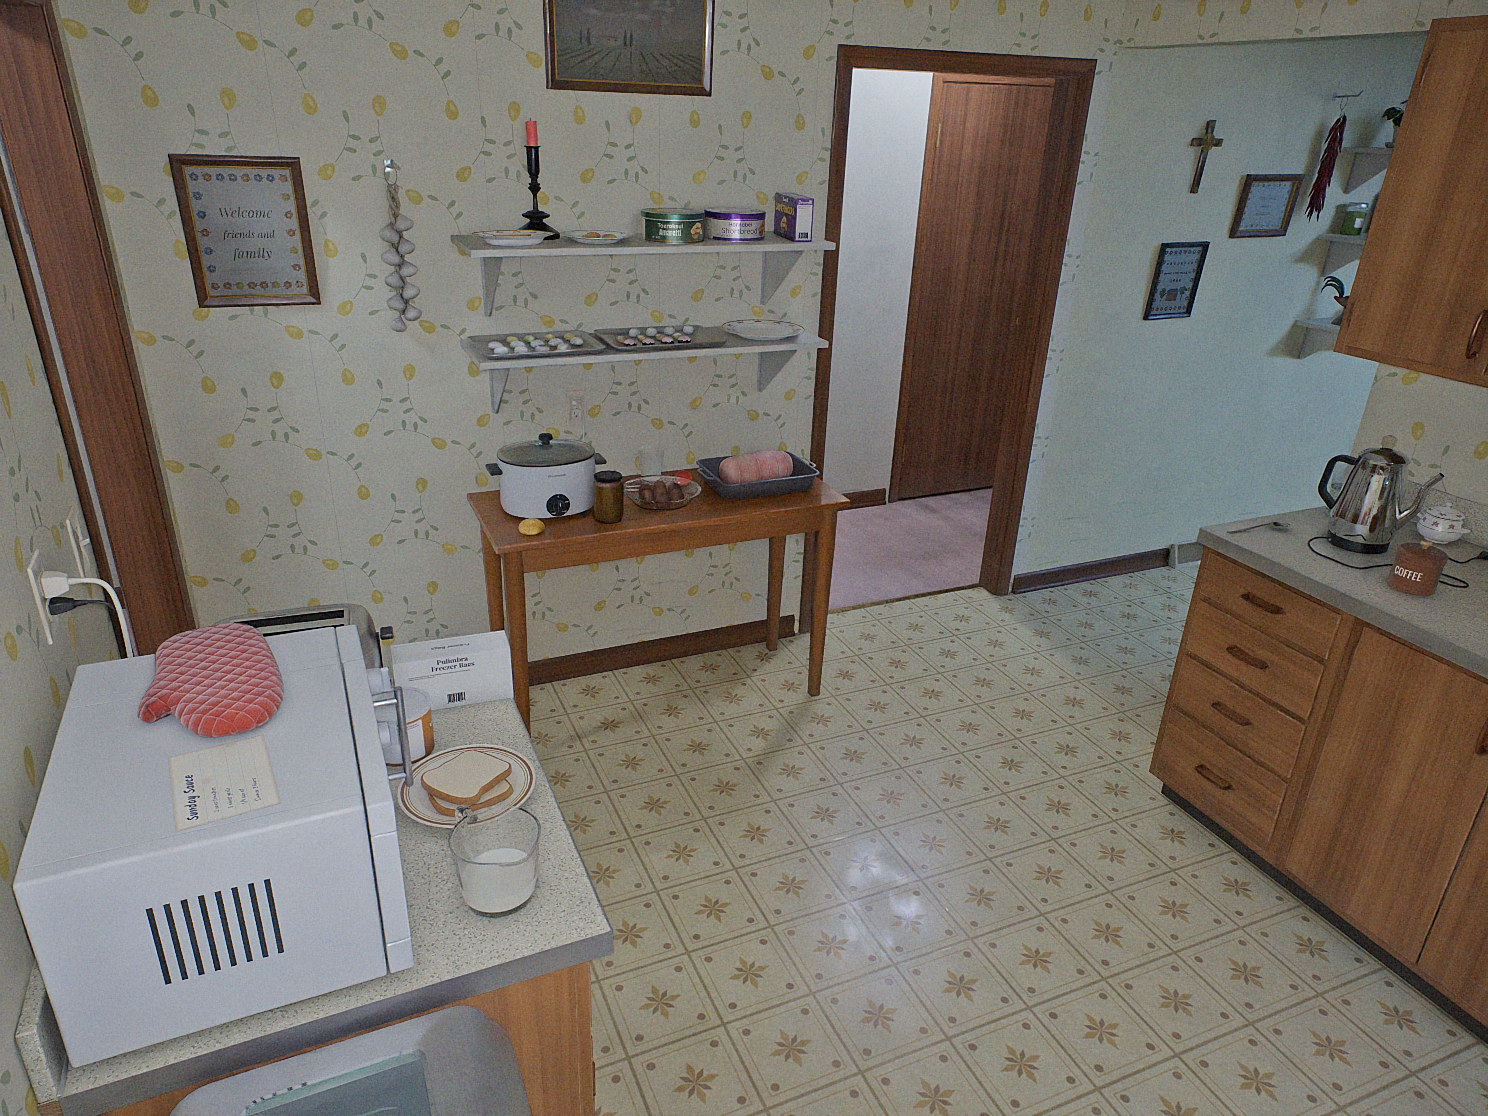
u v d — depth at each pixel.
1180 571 4.709
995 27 3.354
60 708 1.409
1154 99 3.723
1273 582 2.584
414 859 1.448
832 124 3.250
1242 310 4.331
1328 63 3.988
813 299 3.472
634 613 3.678
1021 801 3.091
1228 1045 2.315
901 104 4.537
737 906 2.644
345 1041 1.144
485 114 2.829
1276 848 2.705
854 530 5.025
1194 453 4.564
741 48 3.043
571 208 3.022
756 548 3.786
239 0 2.511
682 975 2.431
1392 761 2.363
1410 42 4.117
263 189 2.669
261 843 1.102
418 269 2.915
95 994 1.093
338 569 3.165
